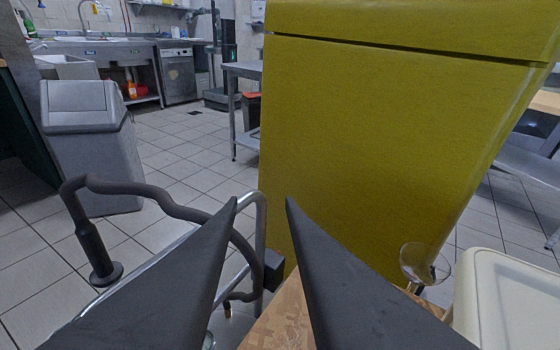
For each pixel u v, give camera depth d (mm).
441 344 52
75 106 1355
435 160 608
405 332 55
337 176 855
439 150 595
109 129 1405
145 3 3246
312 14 740
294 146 972
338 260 84
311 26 755
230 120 2252
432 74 559
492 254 340
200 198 1927
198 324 61
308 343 436
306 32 775
